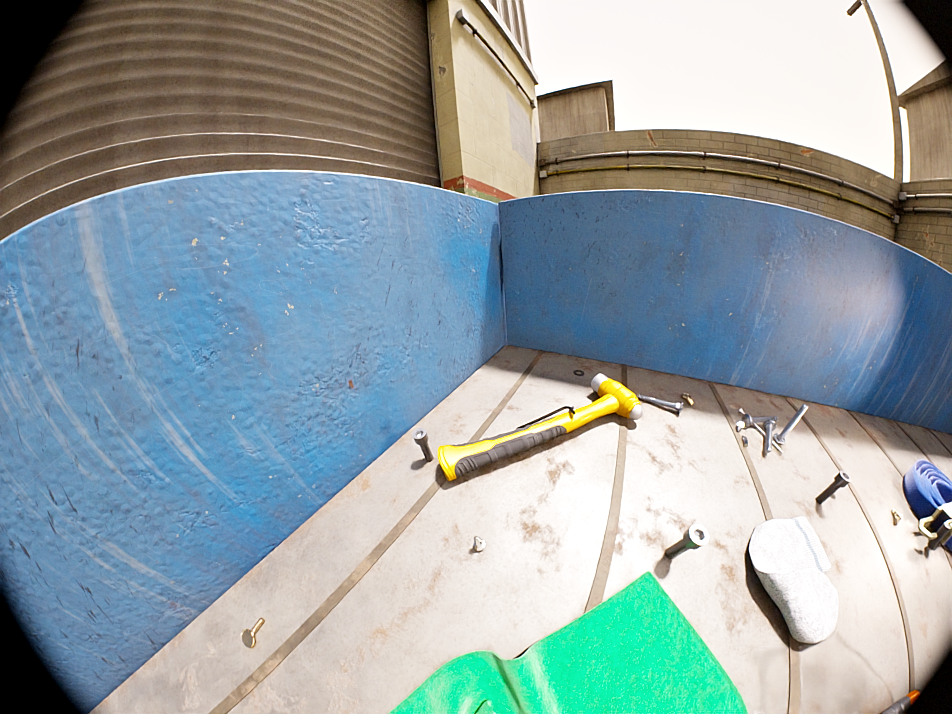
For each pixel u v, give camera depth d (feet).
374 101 1.904
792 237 0.525
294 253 0.487
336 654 0.234
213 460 0.335
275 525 0.479
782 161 2.075
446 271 1.113
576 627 0.314
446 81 2.290
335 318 0.657
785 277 0.627
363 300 0.741
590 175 5.268
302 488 0.586
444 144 2.977
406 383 1.013
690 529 0.359
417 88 2.326
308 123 1.392
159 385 0.220
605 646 0.259
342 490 0.720
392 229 0.771
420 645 0.296
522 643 0.303
